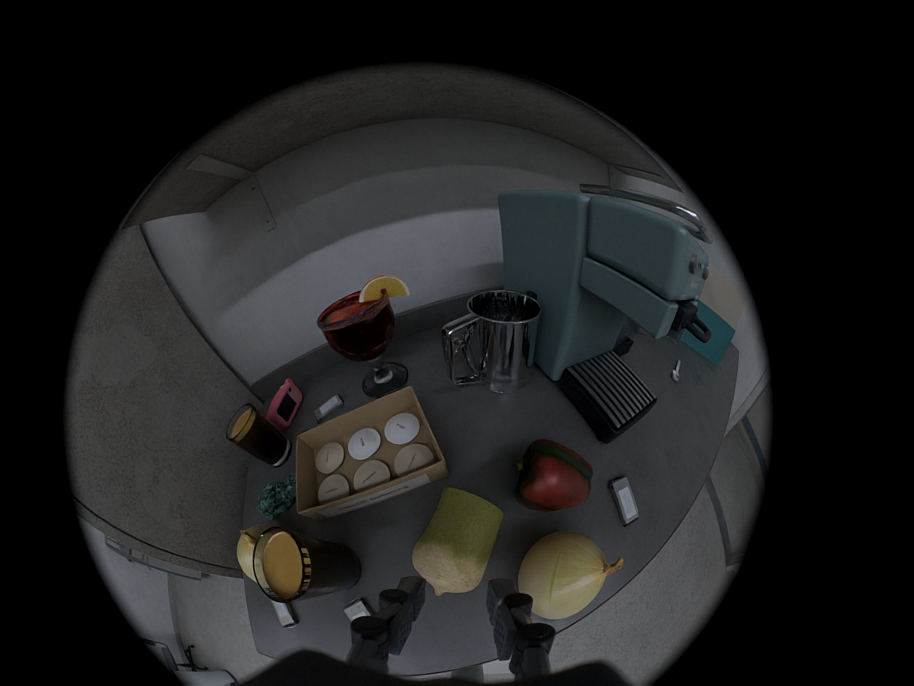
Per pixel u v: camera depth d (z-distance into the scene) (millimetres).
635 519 148
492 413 304
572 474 162
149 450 137
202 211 109
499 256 395
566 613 91
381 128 120
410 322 448
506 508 223
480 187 253
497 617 53
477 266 411
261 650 125
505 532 206
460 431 299
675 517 118
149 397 149
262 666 449
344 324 240
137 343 113
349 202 244
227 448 331
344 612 178
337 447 318
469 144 164
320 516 246
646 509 151
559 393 294
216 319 307
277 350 437
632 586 463
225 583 893
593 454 224
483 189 257
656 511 142
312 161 147
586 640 396
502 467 253
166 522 129
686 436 164
